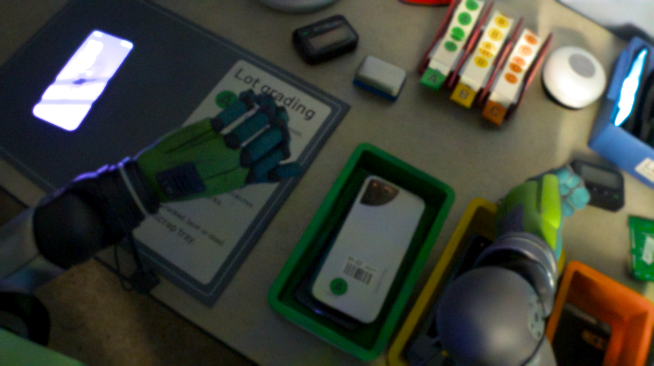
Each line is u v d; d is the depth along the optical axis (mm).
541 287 345
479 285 330
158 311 1409
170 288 544
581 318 555
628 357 524
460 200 617
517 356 317
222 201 588
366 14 729
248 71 666
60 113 608
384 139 643
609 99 663
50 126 606
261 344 528
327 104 654
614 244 611
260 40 693
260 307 544
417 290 566
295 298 540
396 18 731
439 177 628
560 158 656
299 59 684
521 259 372
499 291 323
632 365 508
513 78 648
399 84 653
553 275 370
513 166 644
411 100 672
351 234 556
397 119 657
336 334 495
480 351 318
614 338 556
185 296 542
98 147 603
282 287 516
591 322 553
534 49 635
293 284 554
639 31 757
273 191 598
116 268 547
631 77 674
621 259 603
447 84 674
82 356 1335
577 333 547
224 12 710
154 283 535
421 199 578
